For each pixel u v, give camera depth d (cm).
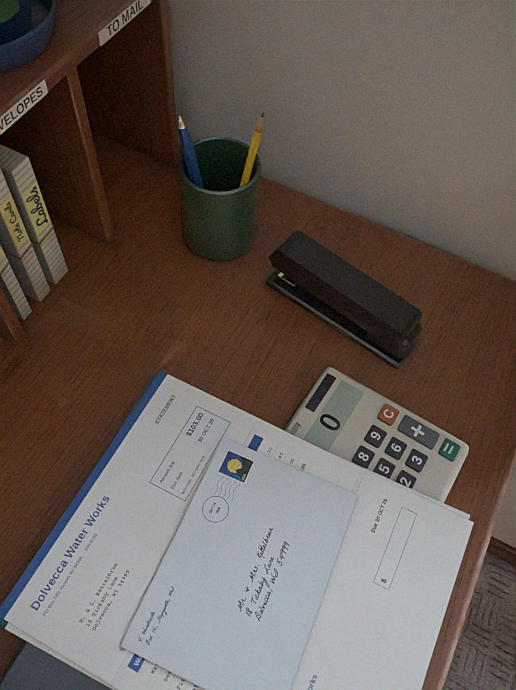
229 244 60.0
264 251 63.2
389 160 62.3
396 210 66.9
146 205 65.7
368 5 51.2
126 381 54.7
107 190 66.6
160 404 51.0
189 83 67.3
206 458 48.7
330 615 43.1
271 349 57.1
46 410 52.9
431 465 50.2
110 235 62.2
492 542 117.7
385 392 55.3
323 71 58.1
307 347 57.4
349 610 43.3
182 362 56.0
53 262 57.8
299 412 52.2
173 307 59.1
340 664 41.6
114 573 43.9
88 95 66.4
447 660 44.3
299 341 57.7
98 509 46.3
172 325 58.0
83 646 41.4
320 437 51.0
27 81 42.6
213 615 42.6
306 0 53.5
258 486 47.5
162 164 69.1
